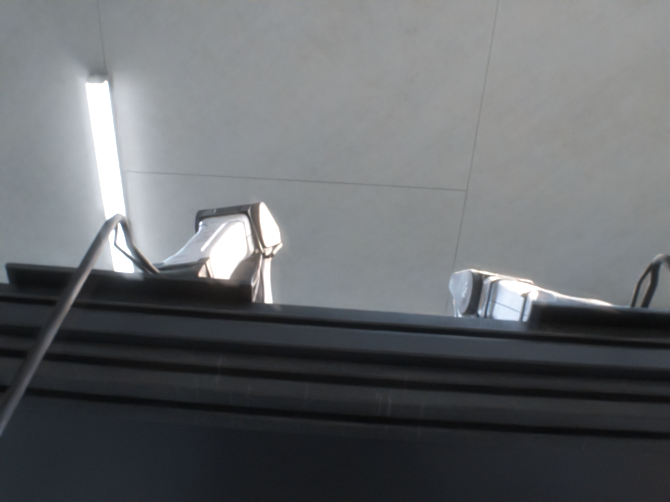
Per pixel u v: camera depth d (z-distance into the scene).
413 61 2.076
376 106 2.164
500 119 2.170
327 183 2.330
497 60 2.061
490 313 0.874
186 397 0.449
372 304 2.616
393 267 2.514
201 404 0.463
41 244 2.525
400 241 2.449
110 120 2.184
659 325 0.523
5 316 0.475
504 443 0.462
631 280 2.501
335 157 2.272
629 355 0.478
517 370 0.473
